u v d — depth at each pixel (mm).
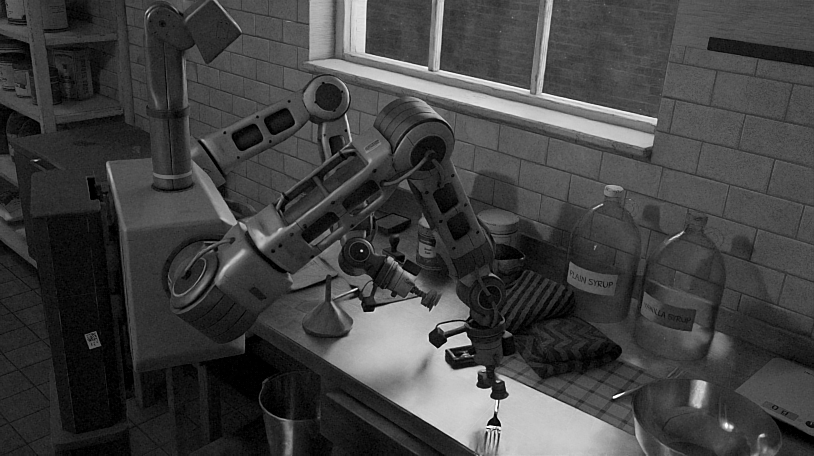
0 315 3327
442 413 1361
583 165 1845
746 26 1513
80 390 1197
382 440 1390
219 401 2423
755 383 1473
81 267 1126
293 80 2529
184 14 1152
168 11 1104
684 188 1681
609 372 1513
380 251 1997
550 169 1913
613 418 1372
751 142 1558
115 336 1240
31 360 3017
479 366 1510
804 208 1520
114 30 3185
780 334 1598
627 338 1644
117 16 3157
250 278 1022
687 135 1647
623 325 1697
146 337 1140
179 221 1101
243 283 1022
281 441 2137
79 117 3165
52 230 1089
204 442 2472
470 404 1390
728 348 1627
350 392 1470
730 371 1542
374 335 1599
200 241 1111
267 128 1496
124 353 2812
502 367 1508
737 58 1537
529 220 1997
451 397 1407
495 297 1235
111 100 3410
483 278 1242
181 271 1077
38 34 2948
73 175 1230
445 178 1099
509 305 1576
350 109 2373
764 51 1494
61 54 3310
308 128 2536
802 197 1516
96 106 3298
